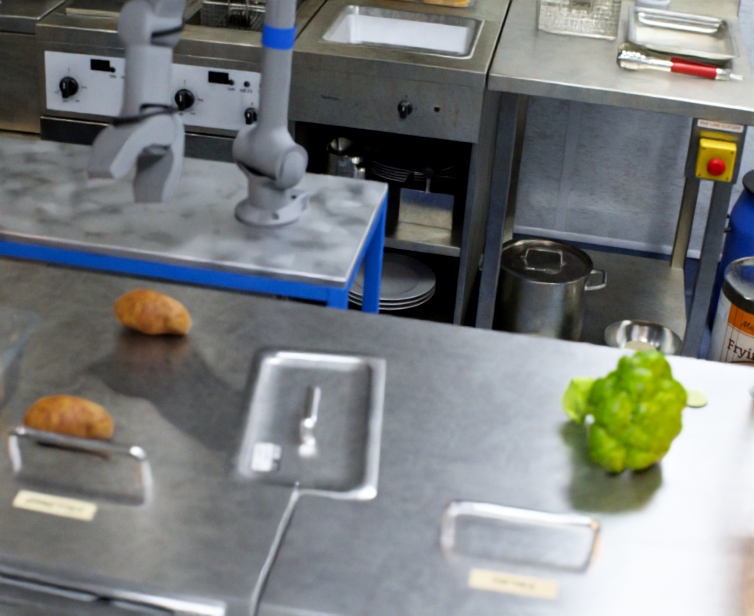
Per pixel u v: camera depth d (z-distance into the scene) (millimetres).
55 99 3056
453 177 3222
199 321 1843
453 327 1876
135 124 1765
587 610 1322
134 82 1771
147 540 1373
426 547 1396
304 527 1412
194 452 1574
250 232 2057
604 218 3886
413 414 1677
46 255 2014
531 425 1672
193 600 1314
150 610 1326
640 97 2812
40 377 1691
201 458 1564
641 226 3877
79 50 2988
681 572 1382
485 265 3103
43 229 2022
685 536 1491
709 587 1362
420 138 3545
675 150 3746
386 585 1339
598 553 1400
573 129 3769
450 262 3622
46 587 1341
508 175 2985
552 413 1699
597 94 2827
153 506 1424
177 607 1312
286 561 1361
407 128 2945
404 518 1437
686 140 3726
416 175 3354
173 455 1565
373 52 2915
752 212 3493
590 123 3754
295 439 1610
